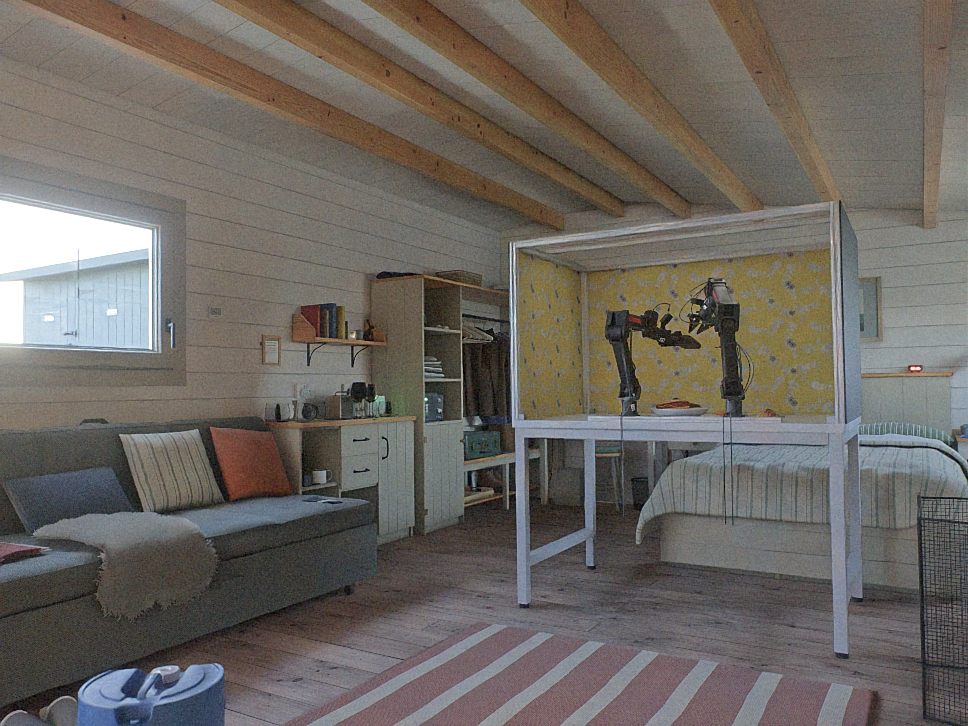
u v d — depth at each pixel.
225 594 2.884
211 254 4.057
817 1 2.411
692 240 5.931
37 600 2.275
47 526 2.693
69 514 2.908
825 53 2.799
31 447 2.992
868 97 3.189
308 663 2.655
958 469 4.183
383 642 2.864
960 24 2.440
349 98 3.929
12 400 3.153
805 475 3.662
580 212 6.436
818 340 3.464
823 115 3.487
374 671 2.572
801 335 3.502
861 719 2.136
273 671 2.583
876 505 3.469
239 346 4.207
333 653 2.752
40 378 3.237
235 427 3.877
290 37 2.991
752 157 4.368
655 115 3.412
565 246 6.506
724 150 4.294
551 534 4.927
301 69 3.577
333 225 4.909
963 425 4.910
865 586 3.531
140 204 3.675
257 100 3.528
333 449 4.348
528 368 3.471
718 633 2.919
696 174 4.965
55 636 2.319
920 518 2.166
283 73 3.592
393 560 4.237
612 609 3.250
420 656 2.684
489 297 6.123
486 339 5.687
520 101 3.485
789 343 3.528
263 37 3.270
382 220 5.359
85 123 3.461
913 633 2.889
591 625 3.036
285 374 4.505
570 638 2.857
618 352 3.023
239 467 3.665
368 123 4.232
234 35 3.226
